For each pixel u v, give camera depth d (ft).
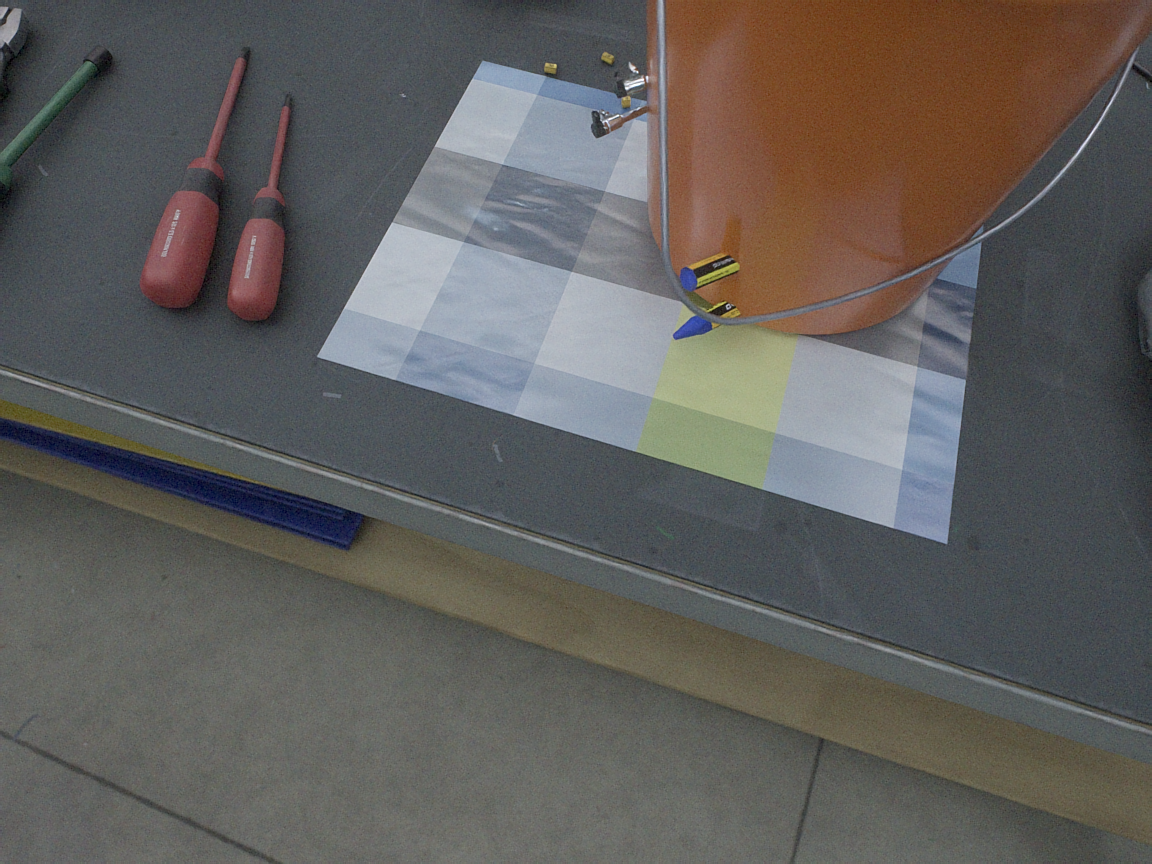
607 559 1.464
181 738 3.922
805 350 1.673
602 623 3.585
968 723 3.445
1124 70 1.480
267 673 4.074
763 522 1.499
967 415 1.619
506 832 3.785
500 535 1.499
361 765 3.895
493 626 3.567
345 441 1.545
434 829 3.781
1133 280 1.791
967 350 1.687
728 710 4.070
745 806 3.871
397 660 4.125
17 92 1.935
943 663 1.407
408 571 3.662
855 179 1.252
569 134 1.931
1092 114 2.029
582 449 1.555
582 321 1.687
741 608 1.439
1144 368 1.685
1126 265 1.810
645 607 3.624
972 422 1.612
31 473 3.815
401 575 3.652
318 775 3.868
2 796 3.781
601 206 1.832
